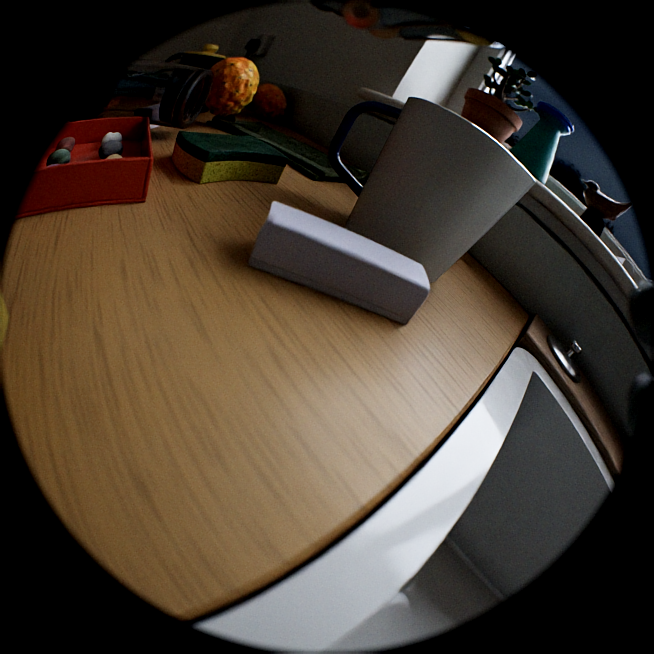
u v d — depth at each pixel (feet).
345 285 0.494
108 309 0.299
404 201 0.592
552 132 0.846
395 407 0.394
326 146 1.636
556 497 0.648
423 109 0.481
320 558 0.217
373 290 0.498
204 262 0.436
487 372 0.568
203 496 0.218
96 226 0.380
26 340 0.205
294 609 0.165
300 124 1.738
